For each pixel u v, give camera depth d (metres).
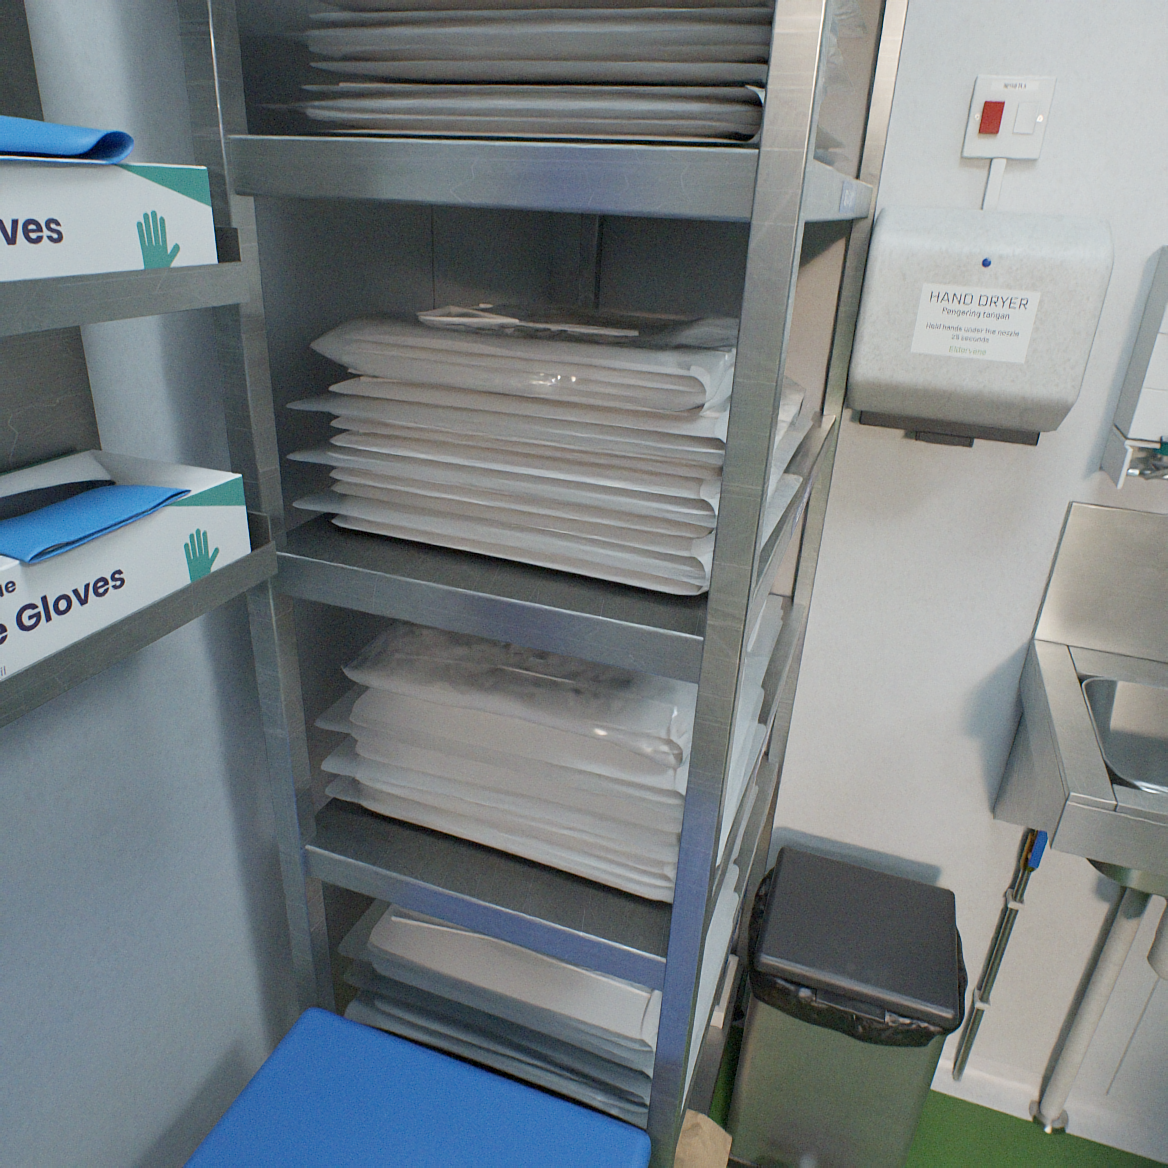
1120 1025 1.396
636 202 0.470
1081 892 1.334
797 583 1.266
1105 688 1.116
